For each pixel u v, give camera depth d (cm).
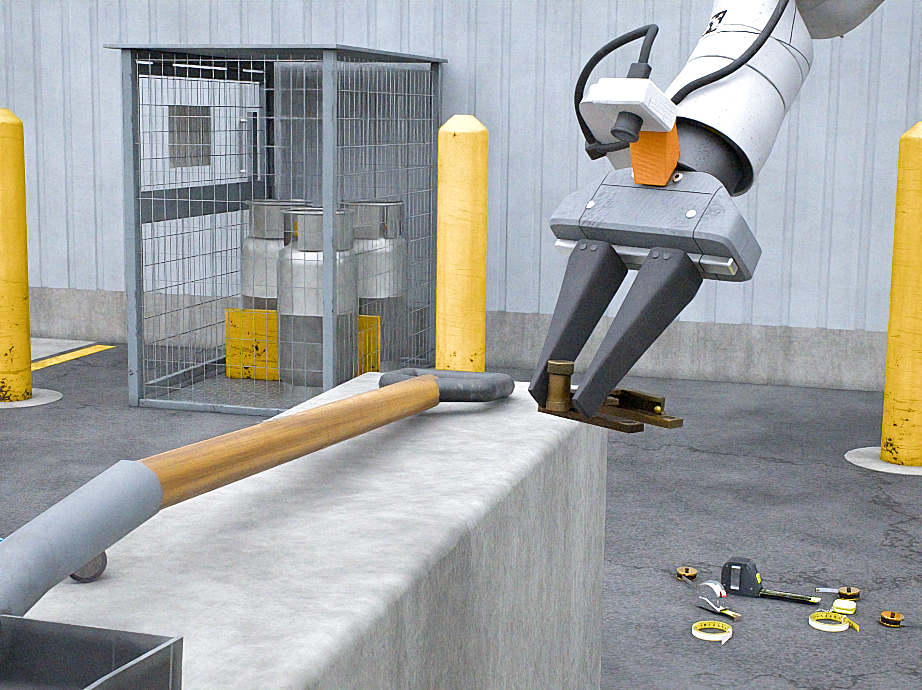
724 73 85.8
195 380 598.8
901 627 318.4
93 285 692.0
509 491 121.9
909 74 575.3
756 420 535.2
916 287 457.9
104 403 549.2
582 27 608.7
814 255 595.5
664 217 83.4
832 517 405.8
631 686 283.2
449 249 489.3
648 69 83.6
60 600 90.3
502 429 141.4
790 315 601.7
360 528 106.9
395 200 620.2
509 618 124.1
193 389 537.9
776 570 357.4
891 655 301.6
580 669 157.0
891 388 467.4
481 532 113.5
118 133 676.6
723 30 89.0
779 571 356.6
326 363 519.2
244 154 660.9
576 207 87.9
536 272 630.3
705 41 89.6
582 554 154.3
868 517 406.4
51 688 73.8
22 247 544.4
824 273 596.0
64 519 81.1
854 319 594.7
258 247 595.5
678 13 596.8
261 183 642.2
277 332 558.1
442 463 127.2
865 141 583.6
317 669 81.5
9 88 690.0
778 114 88.0
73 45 676.6
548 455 135.6
